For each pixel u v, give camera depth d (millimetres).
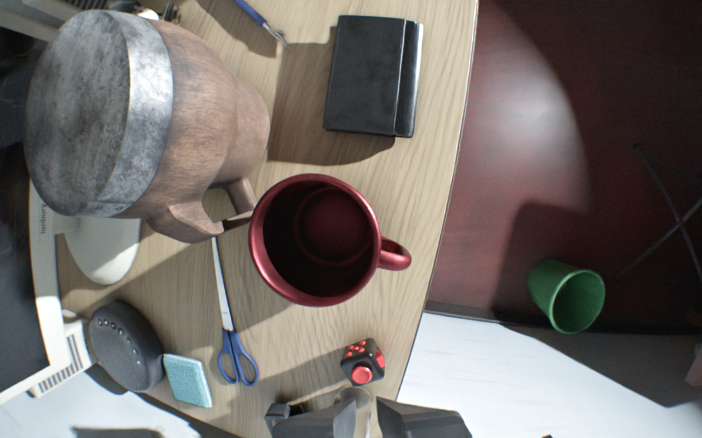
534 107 920
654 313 913
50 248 209
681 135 838
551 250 954
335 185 187
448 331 807
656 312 912
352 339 278
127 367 279
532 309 977
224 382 300
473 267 989
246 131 213
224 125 163
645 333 832
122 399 314
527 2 882
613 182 904
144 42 104
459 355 676
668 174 864
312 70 261
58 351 212
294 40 260
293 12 257
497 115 938
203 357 300
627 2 813
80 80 98
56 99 101
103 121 100
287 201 232
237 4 258
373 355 246
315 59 259
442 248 995
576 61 882
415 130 256
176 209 158
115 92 98
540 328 884
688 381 360
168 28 127
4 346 139
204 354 299
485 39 917
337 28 240
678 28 776
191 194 168
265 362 291
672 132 845
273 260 215
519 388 541
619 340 793
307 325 281
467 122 952
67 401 252
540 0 874
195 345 299
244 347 292
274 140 269
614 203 910
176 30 132
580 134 907
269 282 196
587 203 924
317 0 254
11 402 179
